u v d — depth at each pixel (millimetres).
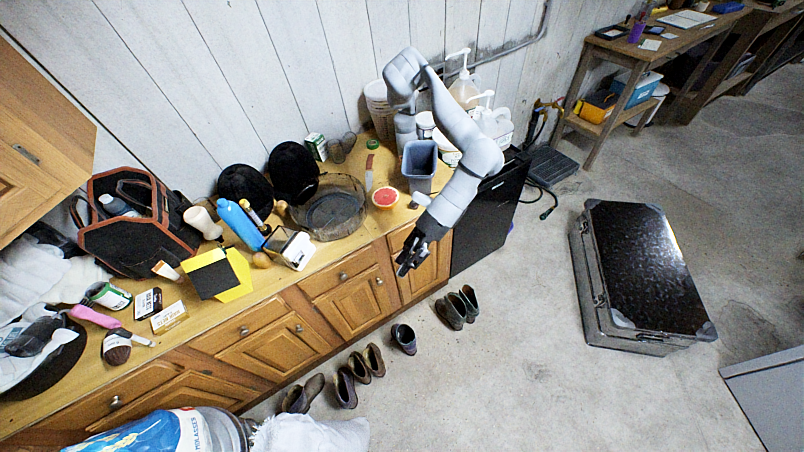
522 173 1455
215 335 981
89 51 839
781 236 1920
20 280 878
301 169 1196
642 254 1543
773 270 1786
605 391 1480
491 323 1735
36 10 747
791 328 1583
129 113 975
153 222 944
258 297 977
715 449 1311
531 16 1599
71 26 793
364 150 1415
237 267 949
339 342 1597
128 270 998
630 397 1455
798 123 2567
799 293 1690
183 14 890
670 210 2120
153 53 911
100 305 1010
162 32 892
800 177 2203
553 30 1758
